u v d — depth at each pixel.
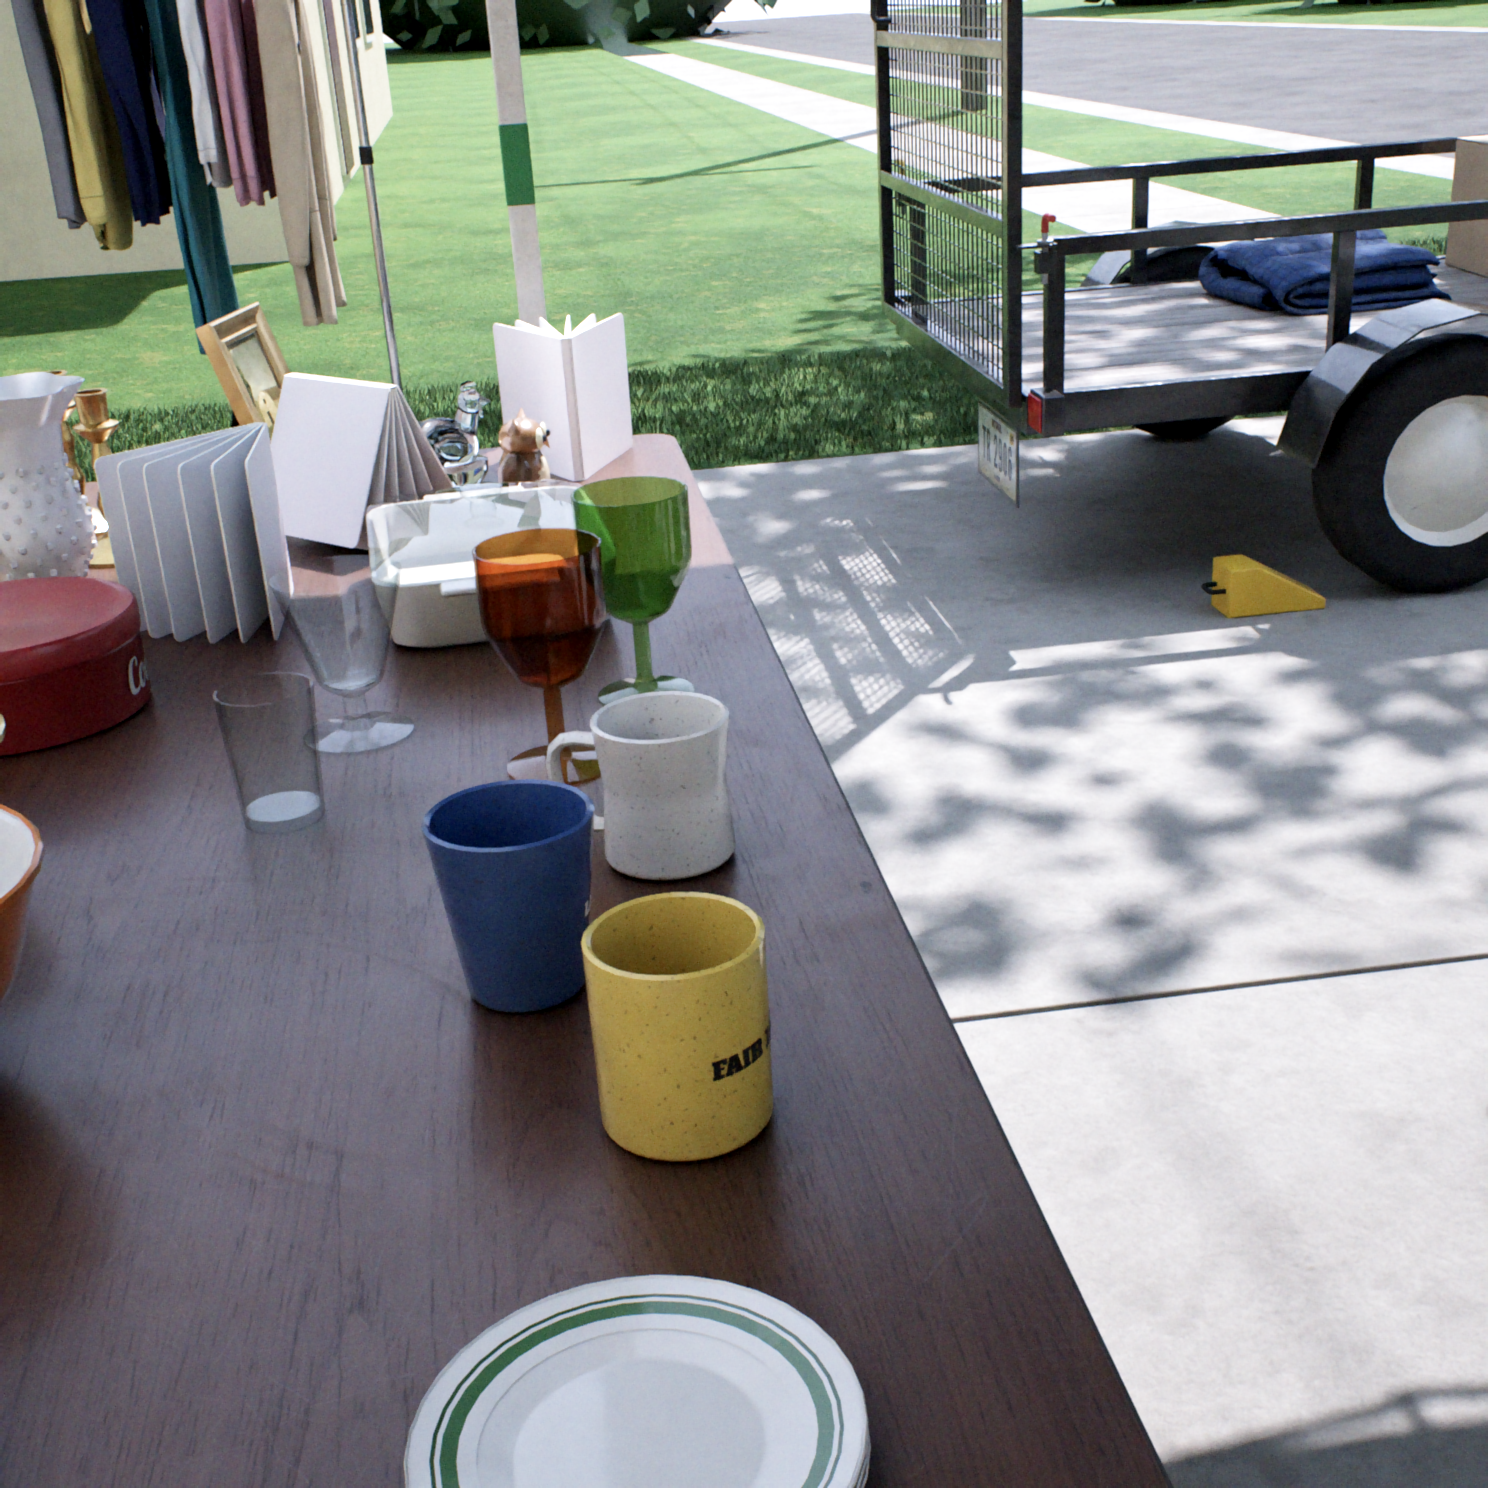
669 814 1.067
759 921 0.826
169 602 1.538
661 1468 0.637
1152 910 2.576
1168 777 2.991
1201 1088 2.166
